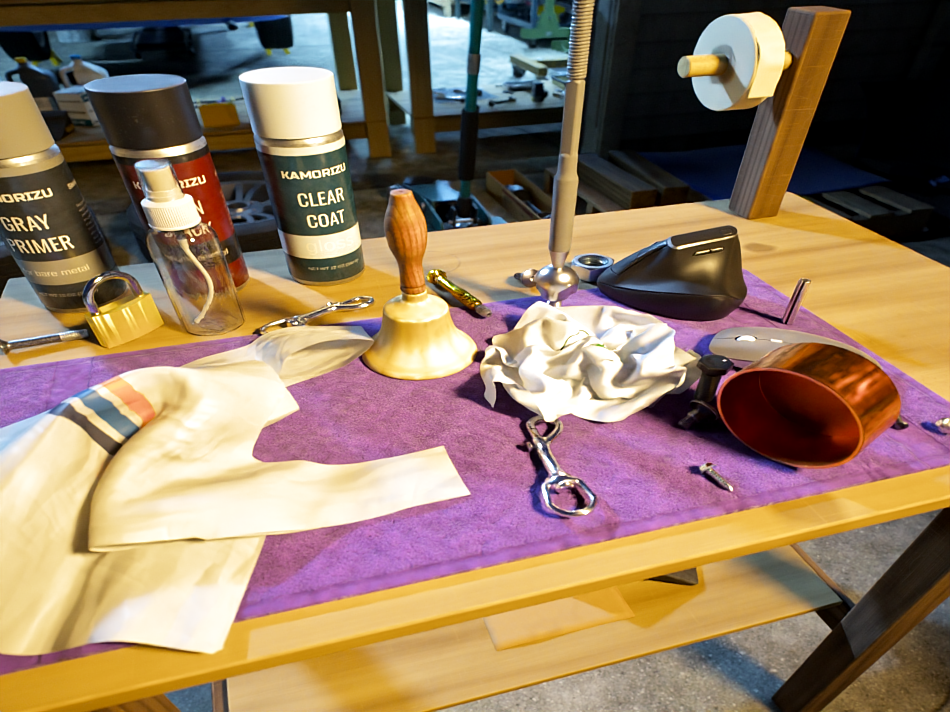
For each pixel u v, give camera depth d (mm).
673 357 444
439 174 2928
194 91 4215
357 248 619
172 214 479
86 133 2845
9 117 471
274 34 4545
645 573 366
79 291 572
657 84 2800
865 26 2858
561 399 468
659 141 3015
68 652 319
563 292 557
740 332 520
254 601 341
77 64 2944
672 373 448
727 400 433
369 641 337
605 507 393
